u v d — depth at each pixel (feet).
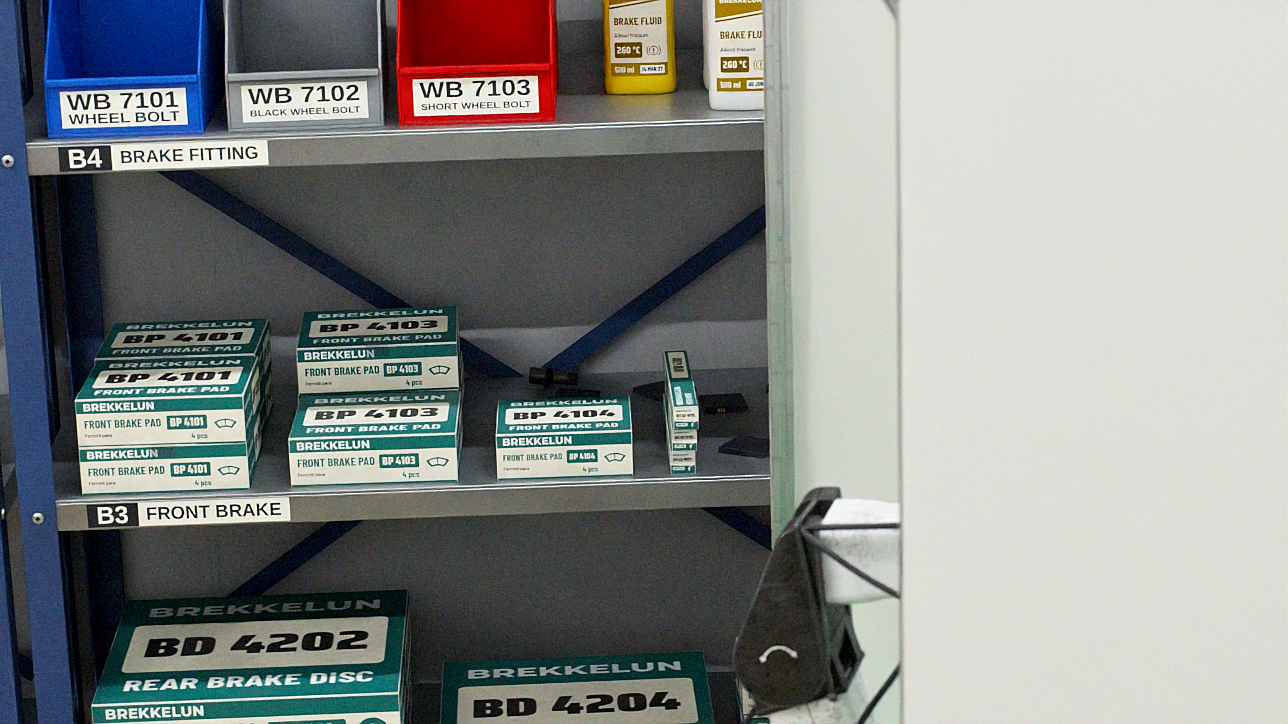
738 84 9.978
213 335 10.833
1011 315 4.890
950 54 4.776
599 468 10.223
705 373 11.387
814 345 8.684
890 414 8.743
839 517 6.656
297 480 10.211
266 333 10.948
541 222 11.331
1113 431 4.945
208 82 10.062
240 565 11.644
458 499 10.194
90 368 11.366
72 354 11.283
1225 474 4.969
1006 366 4.912
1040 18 4.764
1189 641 5.045
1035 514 4.979
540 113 9.910
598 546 11.672
